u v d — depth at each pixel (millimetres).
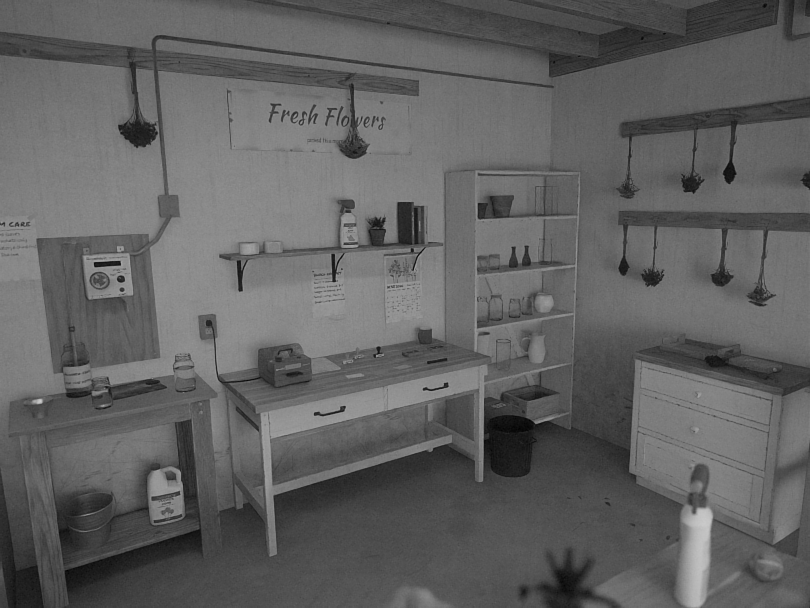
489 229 4028
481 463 3517
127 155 2745
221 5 2876
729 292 3263
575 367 4268
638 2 3016
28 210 2564
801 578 1223
